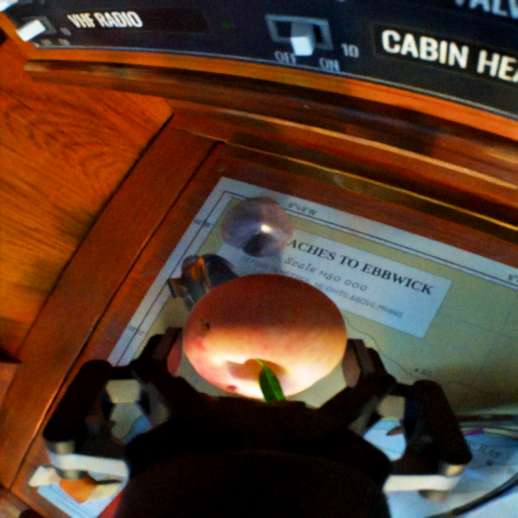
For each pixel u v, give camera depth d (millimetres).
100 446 130
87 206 412
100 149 389
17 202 337
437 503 265
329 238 356
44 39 228
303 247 359
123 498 95
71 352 390
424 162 331
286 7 138
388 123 176
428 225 336
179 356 215
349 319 331
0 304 368
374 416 175
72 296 408
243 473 89
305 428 130
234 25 160
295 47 145
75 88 327
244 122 403
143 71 224
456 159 176
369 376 177
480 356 294
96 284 404
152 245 400
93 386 155
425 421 145
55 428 125
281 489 84
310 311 195
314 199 370
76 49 229
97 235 422
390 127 177
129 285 394
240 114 388
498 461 264
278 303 193
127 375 174
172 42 189
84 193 400
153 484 91
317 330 193
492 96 136
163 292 382
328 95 185
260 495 81
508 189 305
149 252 398
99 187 414
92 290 404
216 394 341
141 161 435
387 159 357
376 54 144
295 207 372
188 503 80
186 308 371
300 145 390
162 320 374
